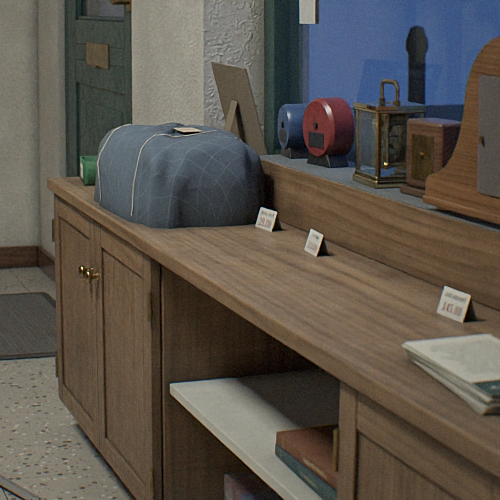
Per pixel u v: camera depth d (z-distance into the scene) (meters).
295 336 1.506
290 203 2.241
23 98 4.704
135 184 2.276
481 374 1.241
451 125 1.826
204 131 2.335
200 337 2.159
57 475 2.593
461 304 1.546
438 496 1.200
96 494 2.488
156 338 2.144
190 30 2.983
